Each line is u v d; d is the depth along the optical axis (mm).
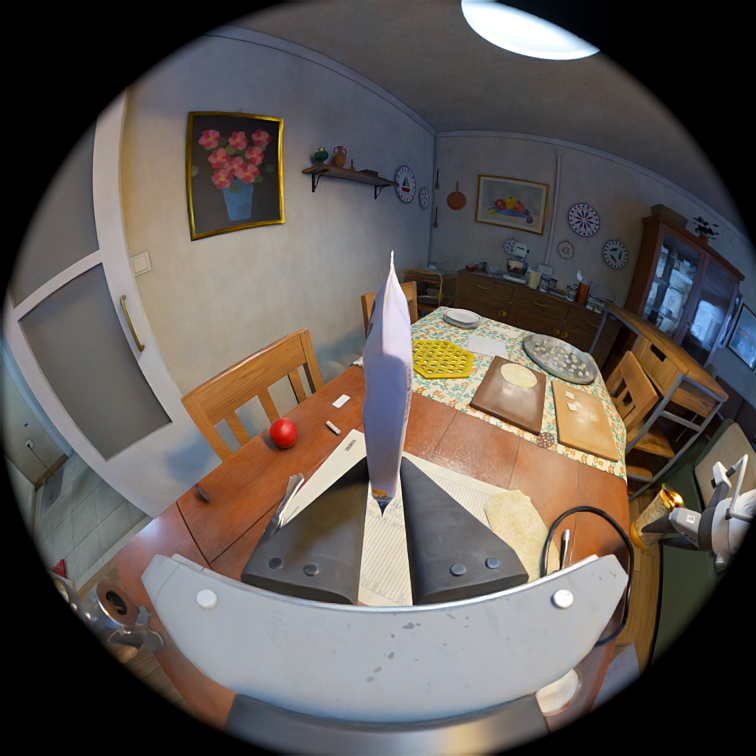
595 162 822
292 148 702
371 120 911
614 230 1085
